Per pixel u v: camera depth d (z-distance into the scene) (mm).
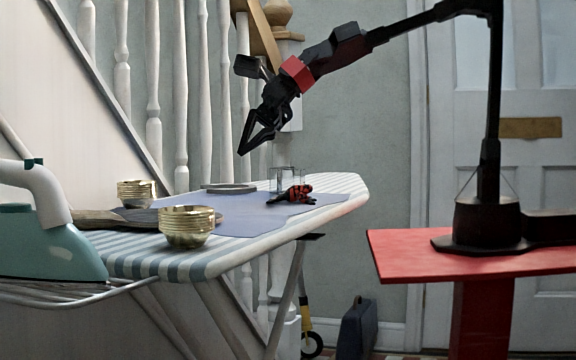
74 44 1236
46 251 766
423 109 2826
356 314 2700
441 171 2805
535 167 2596
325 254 3067
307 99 3103
